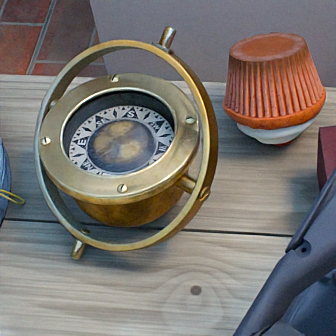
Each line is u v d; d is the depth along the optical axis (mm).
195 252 597
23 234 617
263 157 645
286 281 322
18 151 666
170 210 621
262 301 321
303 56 607
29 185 644
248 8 1526
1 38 1875
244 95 609
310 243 323
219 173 639
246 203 620
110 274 590
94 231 614
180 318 566
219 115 675
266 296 321
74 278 590
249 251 594
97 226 617
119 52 1649
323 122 663
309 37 1563
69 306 577
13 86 711
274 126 608
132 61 1664
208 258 593
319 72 1629
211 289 578
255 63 597
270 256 590
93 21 1889
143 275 588
